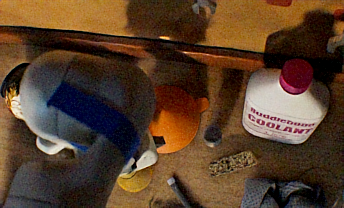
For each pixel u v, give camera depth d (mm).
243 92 787
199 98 794
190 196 749
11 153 810
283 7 566
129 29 724
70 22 735
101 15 690
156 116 725
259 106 608
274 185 695
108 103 327
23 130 819
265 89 587
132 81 337
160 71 817
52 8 693
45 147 504
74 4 667
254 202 673
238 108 780
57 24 752
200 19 645
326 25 587
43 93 330
